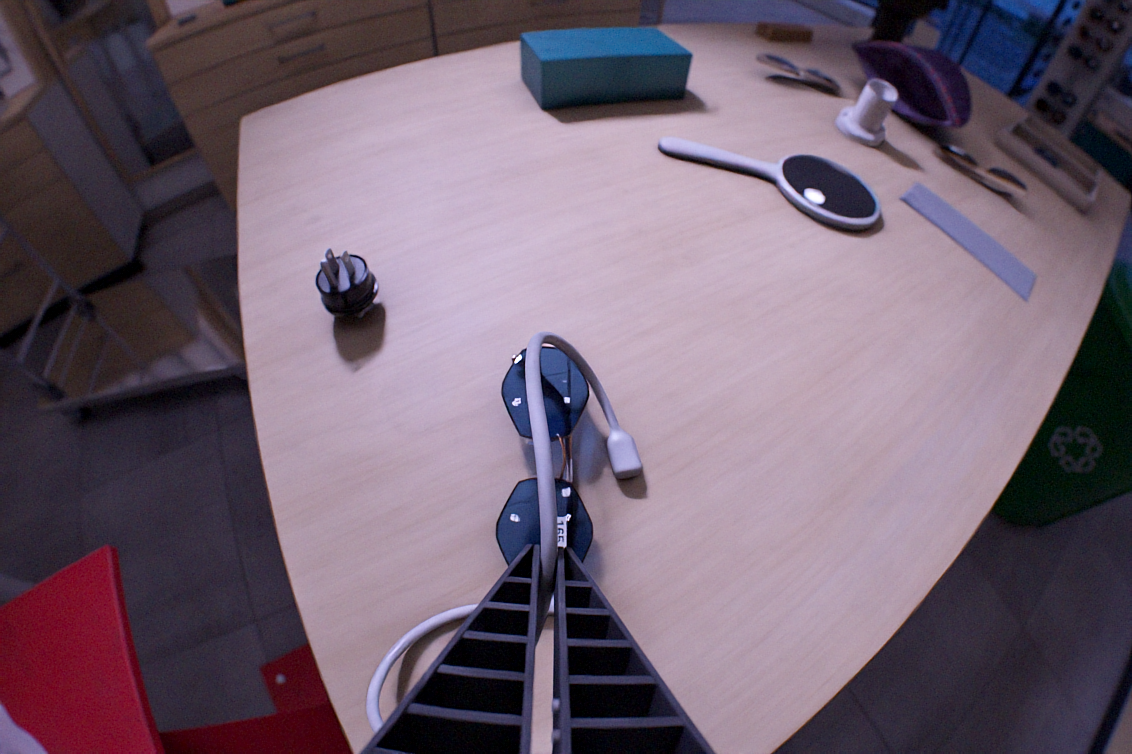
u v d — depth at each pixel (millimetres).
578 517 209
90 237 1227
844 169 423
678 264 336
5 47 781
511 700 91
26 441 1019
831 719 805
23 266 1087
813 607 201
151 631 798
